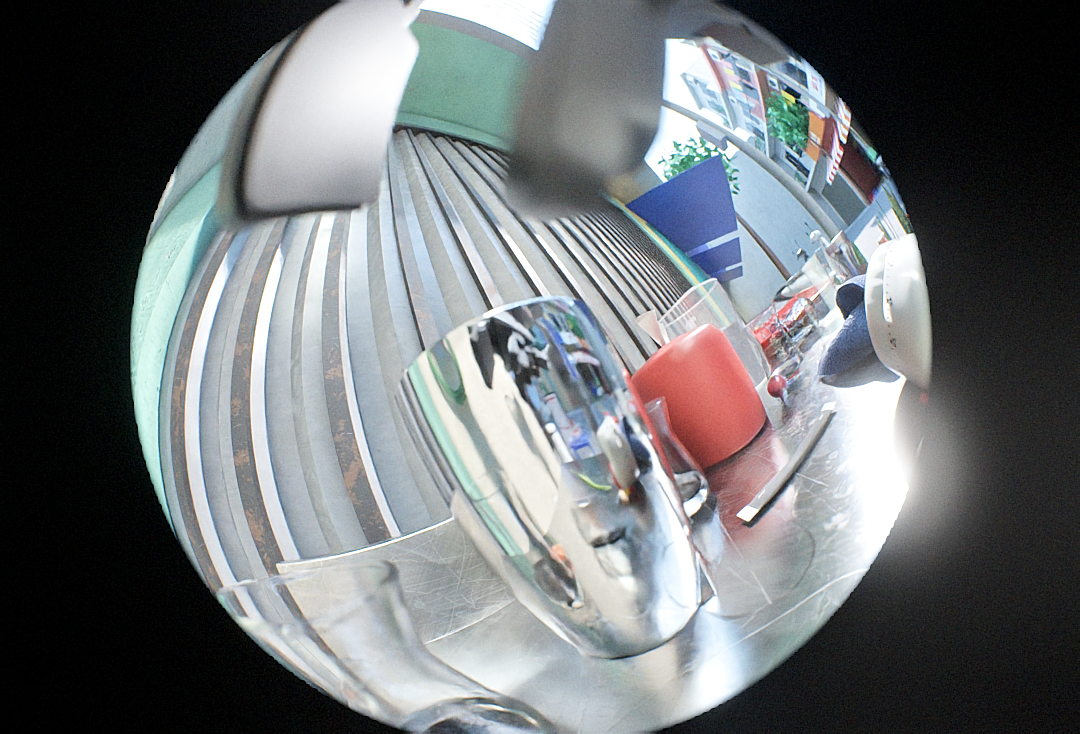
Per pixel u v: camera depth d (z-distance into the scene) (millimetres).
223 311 144
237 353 126
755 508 74
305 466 152
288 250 253
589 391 66
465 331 67
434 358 67
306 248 275
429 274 394
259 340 170
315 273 243
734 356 180
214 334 126
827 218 1140
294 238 269
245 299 159
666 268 1598
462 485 60
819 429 73
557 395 63
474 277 396
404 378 72
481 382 63
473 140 1165
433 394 66
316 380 188
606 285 701
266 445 135
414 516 194
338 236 279
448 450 63
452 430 62
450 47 711
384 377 259
